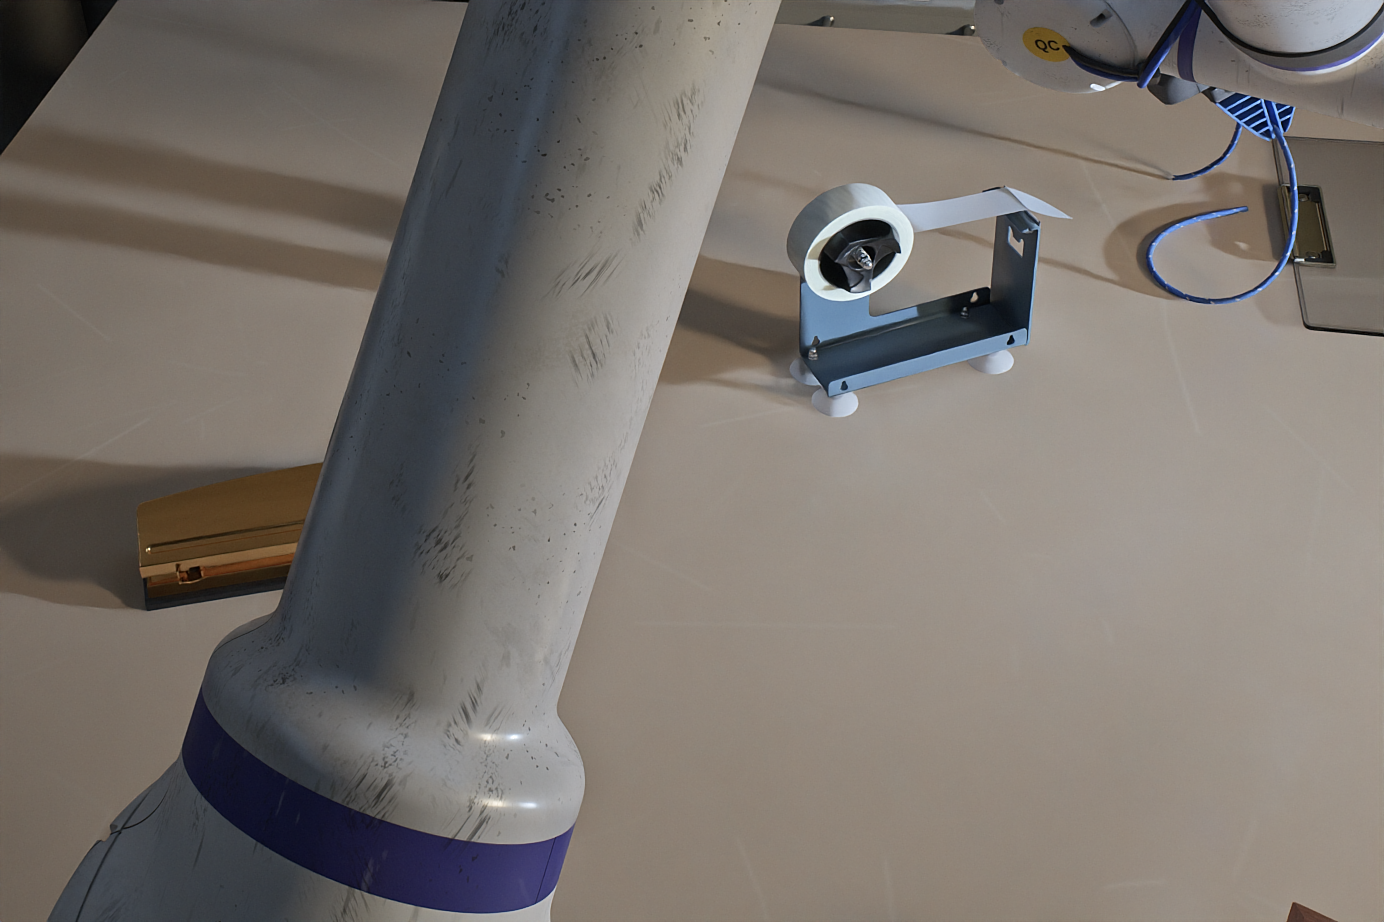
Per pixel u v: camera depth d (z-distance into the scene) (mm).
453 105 749
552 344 720
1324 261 1451
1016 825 1111
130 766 1201
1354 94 1123
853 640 1220
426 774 712
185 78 1824
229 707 743
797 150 1633
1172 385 1372
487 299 723
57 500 1390
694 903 1090
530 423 722
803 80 1715
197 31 1891
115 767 1201
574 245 718
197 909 732
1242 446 1321
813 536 1290
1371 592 1218
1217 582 1233
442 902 714
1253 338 1402
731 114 742
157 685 1248
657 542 1299
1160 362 1391
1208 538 1261
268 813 720
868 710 1179
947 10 1849
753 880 1098
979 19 1229
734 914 1083
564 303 719
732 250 1536
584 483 735
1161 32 1173
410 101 1753
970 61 1712
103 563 1336
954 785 1134
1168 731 1151
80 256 1618
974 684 1187
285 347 1497
